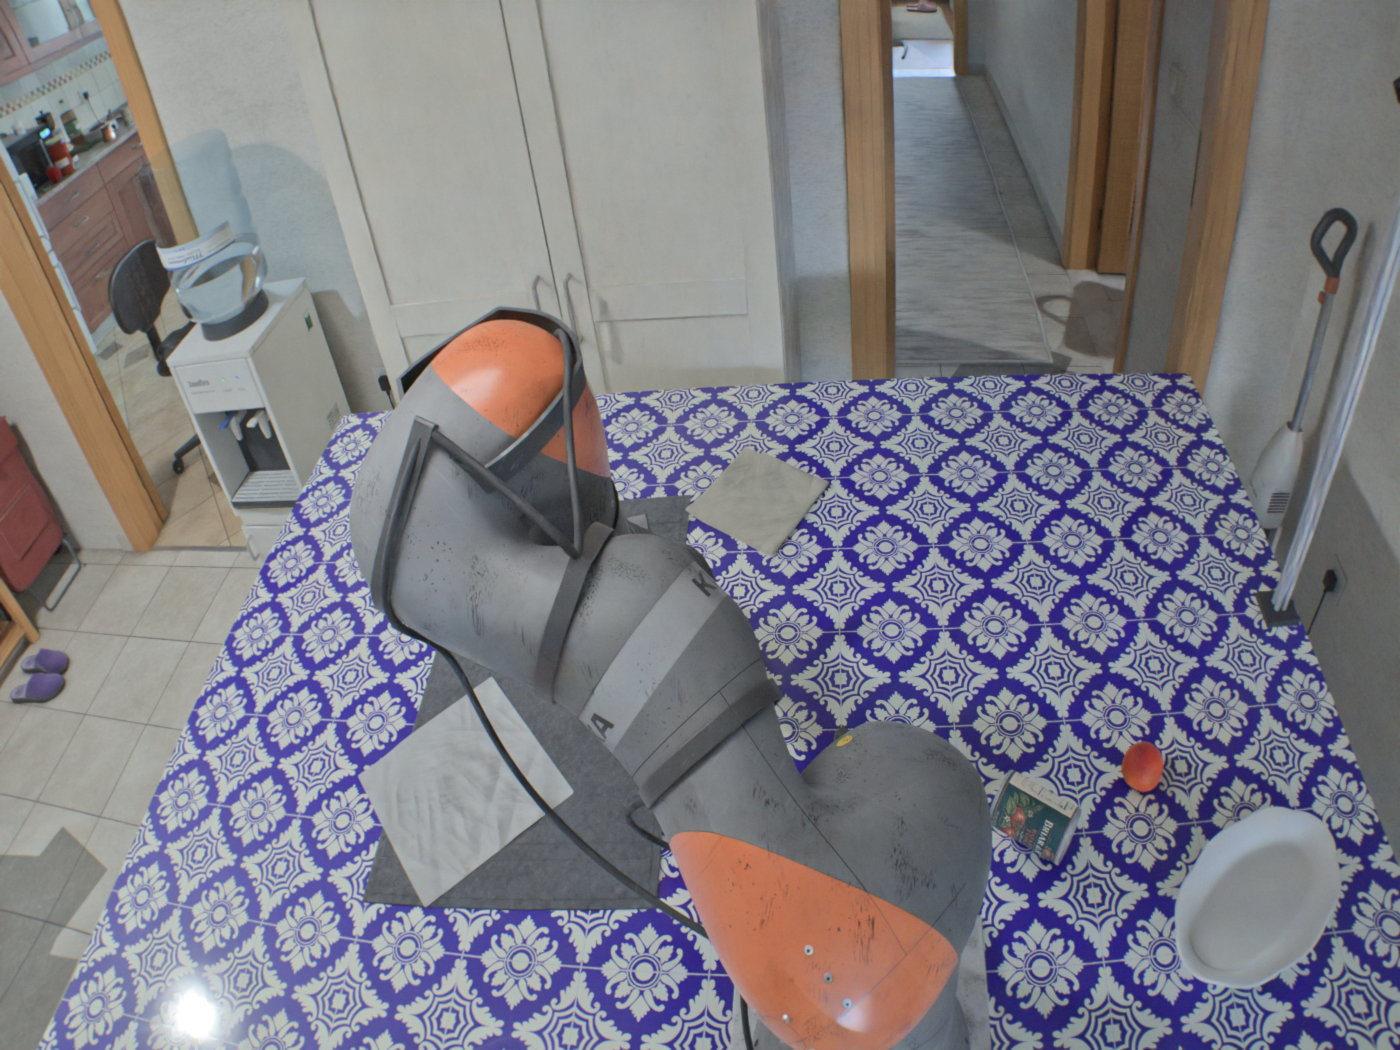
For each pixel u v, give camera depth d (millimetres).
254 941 1055
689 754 587
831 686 1247
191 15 1937
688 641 605
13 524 2862
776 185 1679
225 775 1253
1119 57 3131
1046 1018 886
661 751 599
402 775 1219
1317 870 910
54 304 2686
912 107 5317
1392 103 1534
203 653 2789
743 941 565
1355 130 1677
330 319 2476
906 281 3814
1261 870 936
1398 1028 788
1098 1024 868
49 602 3096
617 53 1478
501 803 1172
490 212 1693
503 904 1069
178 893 1111
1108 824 1034
